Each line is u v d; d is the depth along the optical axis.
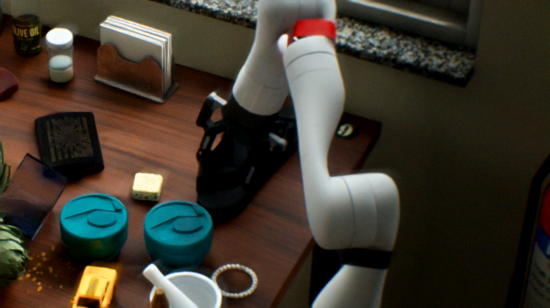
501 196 2.653
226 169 2.510
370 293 2.124
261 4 2.216
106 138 2.623
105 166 2.571
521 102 2.521
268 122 2.349
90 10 2.859
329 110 2.122
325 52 2.164
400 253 2.842
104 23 2.670
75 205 2.415
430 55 2.550
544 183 2.594
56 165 2.546
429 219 2.761
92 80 2.738
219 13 2.669
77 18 2.886
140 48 2.649
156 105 2.679
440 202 2.726
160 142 2.609
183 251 2.344
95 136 2.600
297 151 2.576
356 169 2.557
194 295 2.325
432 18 2.572
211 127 2.425
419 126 2.650
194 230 2.364
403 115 2.652
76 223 2.388
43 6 2.910
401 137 2.683
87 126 2.616
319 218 2.051
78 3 2.863
